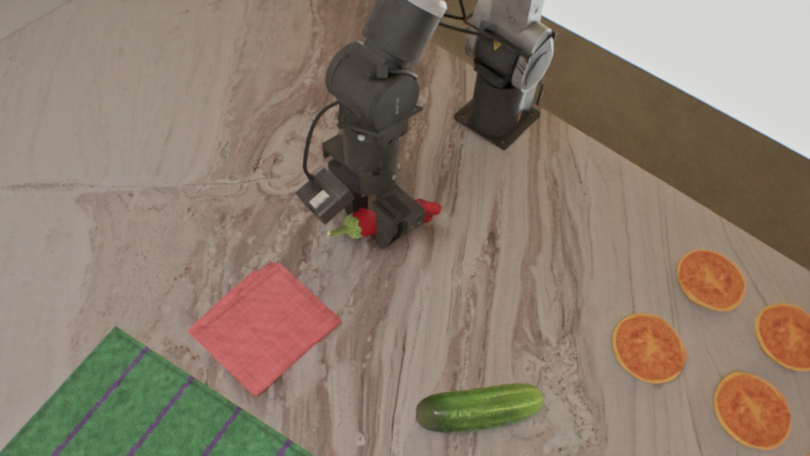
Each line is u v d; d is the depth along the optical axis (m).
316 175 0.634
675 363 0.651
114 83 0.871
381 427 0.630
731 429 0.615
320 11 0.966
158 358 0.656
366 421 0.633
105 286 0.703
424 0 0.511
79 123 0.830
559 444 0.627
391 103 0.547
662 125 2.103
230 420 0.625
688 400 0.655
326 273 0.722
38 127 0.824
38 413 0.621
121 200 0.766
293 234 0.748
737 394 0.634
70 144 0.810
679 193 0.801
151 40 0.919
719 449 0.629
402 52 0.531
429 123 0.850
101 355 0.656
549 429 0.635
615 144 2.050
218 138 0.823
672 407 0.651
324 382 0.653
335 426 0.629
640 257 0.748
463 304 0.707
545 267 0.736
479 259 0.739
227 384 0.648
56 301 0.691
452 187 0.793
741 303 0.719
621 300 0.716
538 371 0.667
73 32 0.924
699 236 0.767
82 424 0.617
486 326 0.693
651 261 0.745
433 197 0.784
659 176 1.985
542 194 0.792
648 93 2.181
